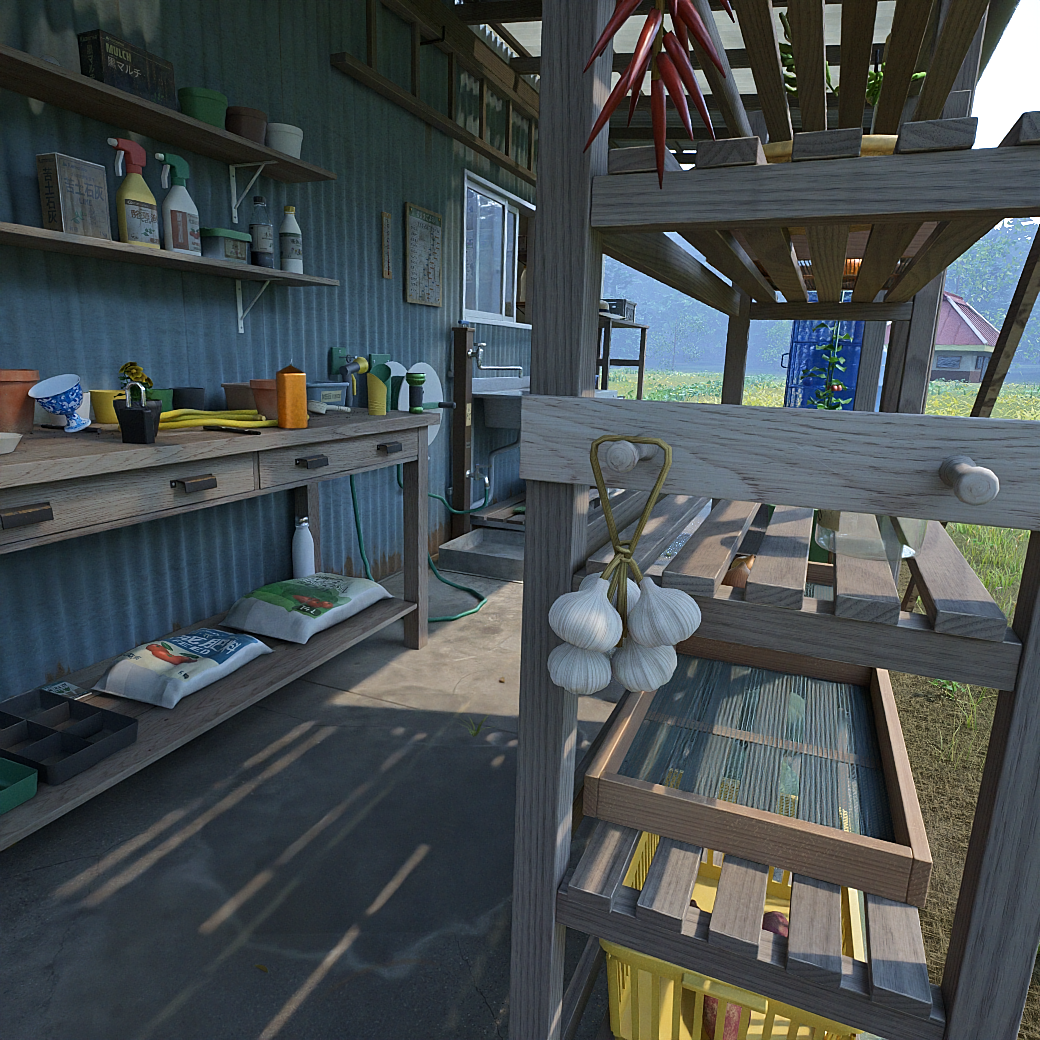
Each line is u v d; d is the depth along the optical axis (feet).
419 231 10.049
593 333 1.949
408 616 7.914
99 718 5.003
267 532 8.038
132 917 4.119
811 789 2.742
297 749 5.903
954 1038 1.835
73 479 4.029
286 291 7.841
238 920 4.120
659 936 2.142
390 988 3.710
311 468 5.772
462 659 7.743
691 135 1.397
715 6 8.976
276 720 6.357
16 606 5.578
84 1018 3.495
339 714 6.495
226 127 6.497
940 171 1.502
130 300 6.169
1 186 5.099
